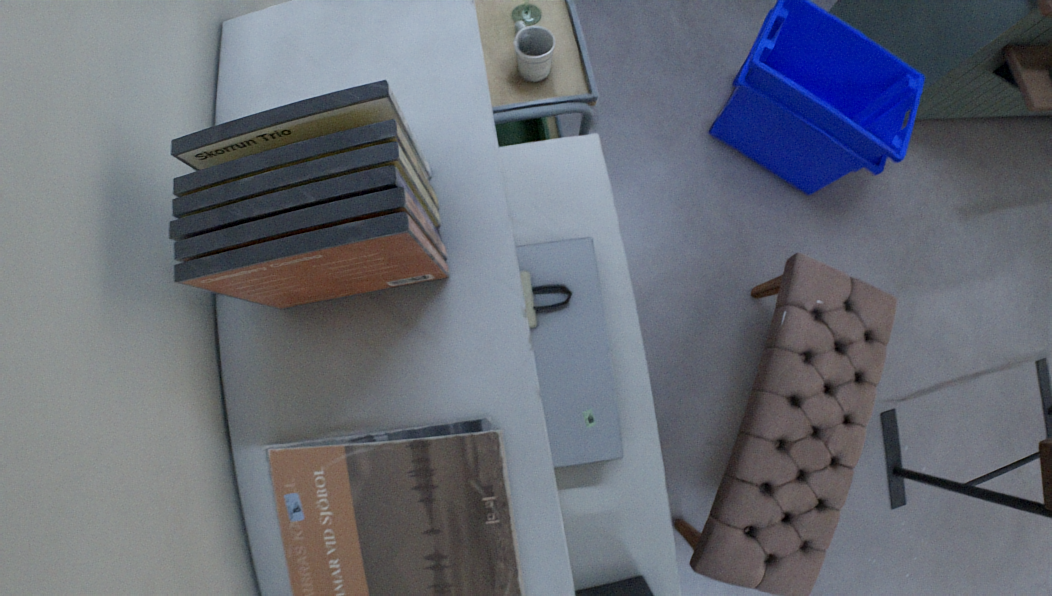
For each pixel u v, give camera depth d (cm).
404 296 35.2
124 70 26.1
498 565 32.2
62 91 20.8
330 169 23.4
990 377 167.6
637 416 82.3
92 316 22.4
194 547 27.0
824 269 128.9
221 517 30.8
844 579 158.0
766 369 129.3
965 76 134.9
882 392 167.2
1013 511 160.0
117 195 25.3
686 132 179.7
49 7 19.5
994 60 123.7
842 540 160.1
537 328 75.6
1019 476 161.9
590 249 77.1
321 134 26.3
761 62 137.3
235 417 34.1
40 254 19.2
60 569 17.0
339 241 23.0
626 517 80.1
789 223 175.4
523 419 34.2
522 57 87.3
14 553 14.9
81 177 22.3
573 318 75.8
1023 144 182.0
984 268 173.7
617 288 85.0
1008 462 162.8
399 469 33.0
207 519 29.2
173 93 31.7
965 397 166.6
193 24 34.3
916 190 177.8
